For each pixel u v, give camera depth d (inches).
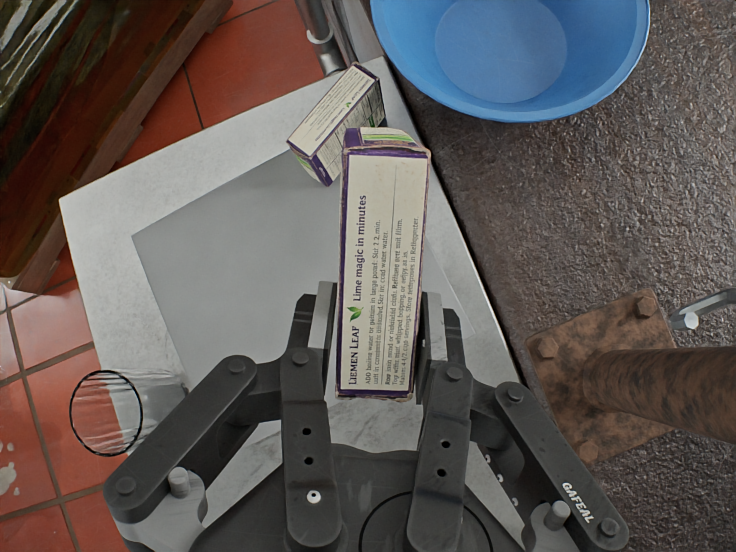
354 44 32.87
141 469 5.22
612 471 17.32
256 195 20.04
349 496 5.33
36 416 50.80
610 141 18.73
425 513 4.90
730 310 17.54
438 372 6.74
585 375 17.51
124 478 5.05
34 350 51.60
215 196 20.21
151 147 52.92
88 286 20.51
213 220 20.09
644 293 17.72
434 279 18.98
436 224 19.39
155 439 5.53
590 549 5.13
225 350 19.42
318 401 6.00
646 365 12.90
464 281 19.04
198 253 19.99
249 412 6.60
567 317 18.13
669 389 11.09
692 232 18.02
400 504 5.31
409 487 5.48
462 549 4.98
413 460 5.79
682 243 18.01
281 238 19.73
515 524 17.80
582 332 17.79
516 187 18.87
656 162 18.46
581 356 17.69
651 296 17.68
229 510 5.12
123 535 5.22
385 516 5.19
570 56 18.94
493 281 18.79
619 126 18.76
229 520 4.98
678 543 16.73
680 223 18.11
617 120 18.79
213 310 19.65
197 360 19.48
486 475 18.12
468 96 18.86
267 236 19.79
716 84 18.57
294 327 7.40
